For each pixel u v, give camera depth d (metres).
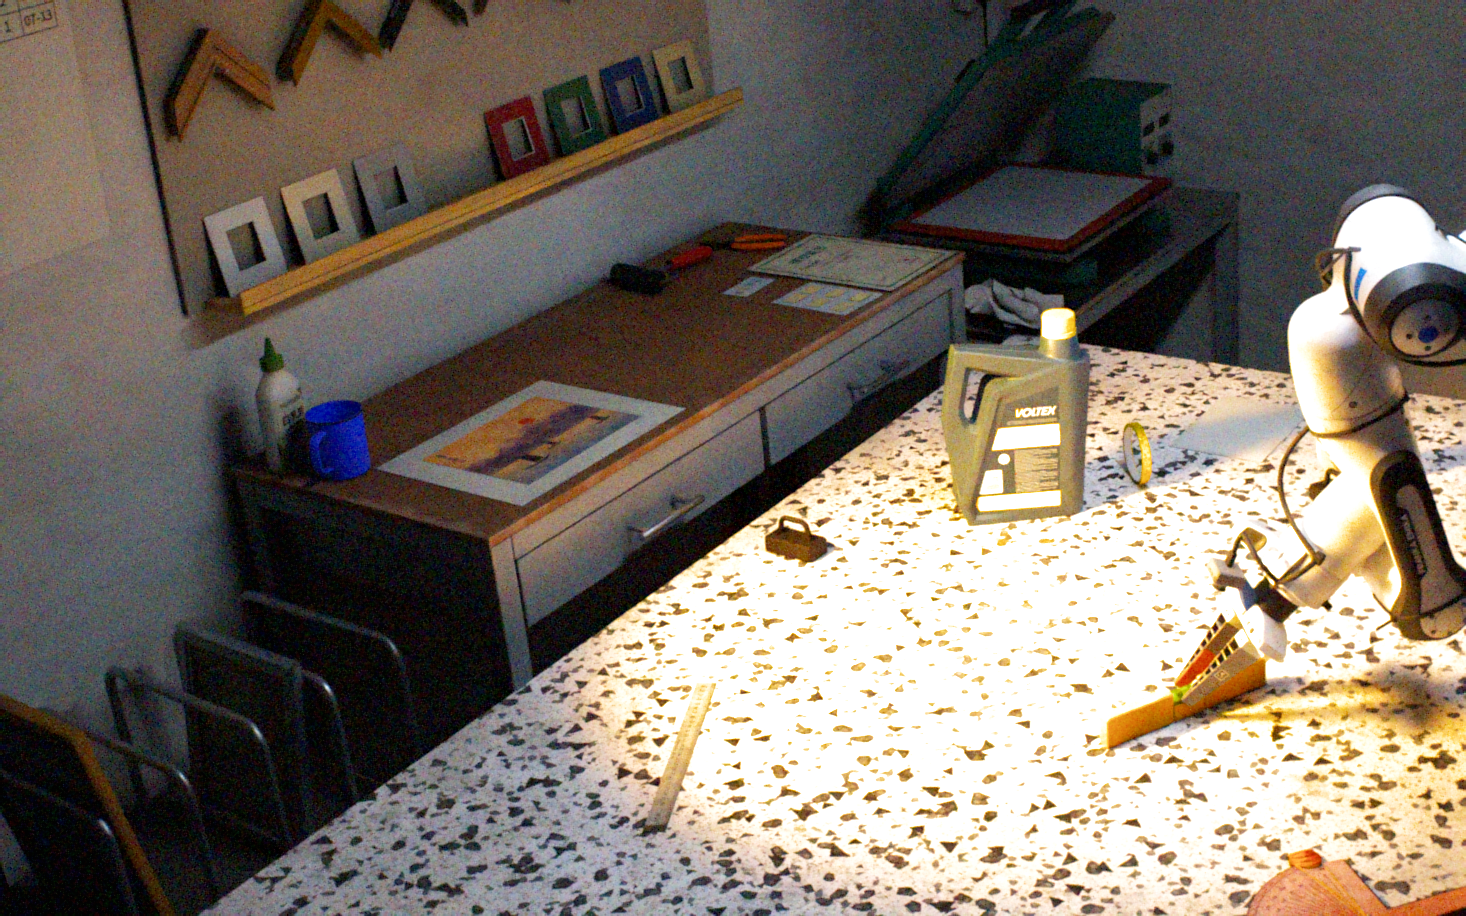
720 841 2.044
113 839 2.208
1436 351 1.853
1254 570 2.494
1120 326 4.611
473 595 2.611
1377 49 3.994
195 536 2.752
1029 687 2.280
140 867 2.255
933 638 2.409
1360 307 1.886
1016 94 3.827
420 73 2.970
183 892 2.503
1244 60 4.181
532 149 3.207
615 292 3.341
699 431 2.827
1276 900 1.843
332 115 2.836
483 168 3.118
